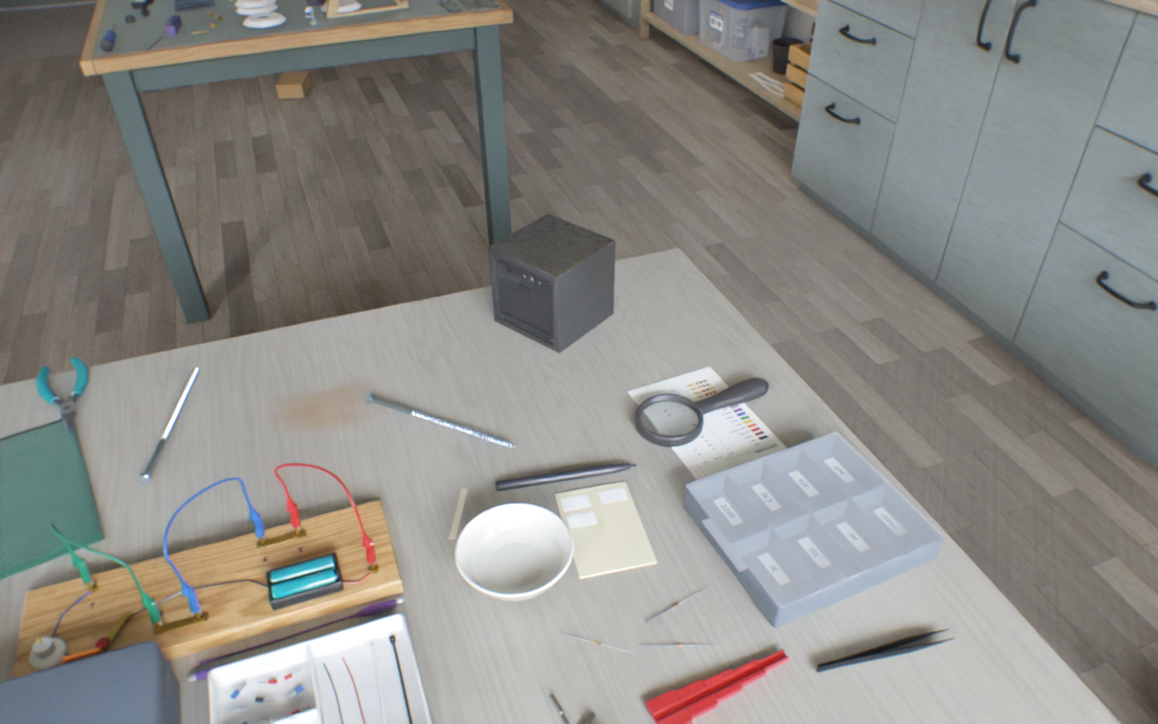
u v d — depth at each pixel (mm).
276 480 819
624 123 3417
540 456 843
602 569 730
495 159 2358
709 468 827
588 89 3717
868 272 2518
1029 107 1921
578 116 3477
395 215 2811
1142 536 1715
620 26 4433
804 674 653
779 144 3247
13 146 3284
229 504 794
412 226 2752
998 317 2162
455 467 831
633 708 632
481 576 710
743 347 985
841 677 651
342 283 2482
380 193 2936
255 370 954
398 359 969
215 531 768
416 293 2439
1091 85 1758
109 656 600
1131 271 1770
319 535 744
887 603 705
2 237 2712
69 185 3005
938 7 2109
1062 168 1875
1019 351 2175
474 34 2155
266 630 682
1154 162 1666
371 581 705
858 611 699
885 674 653
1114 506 1781
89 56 1860
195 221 2782
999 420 1998
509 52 4111
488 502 795
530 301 965
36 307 2391
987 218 2121
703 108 3538
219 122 3442
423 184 2991
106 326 2314
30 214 2835
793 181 2997
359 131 3360
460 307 1053
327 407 903
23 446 851
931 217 2310
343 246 2651
